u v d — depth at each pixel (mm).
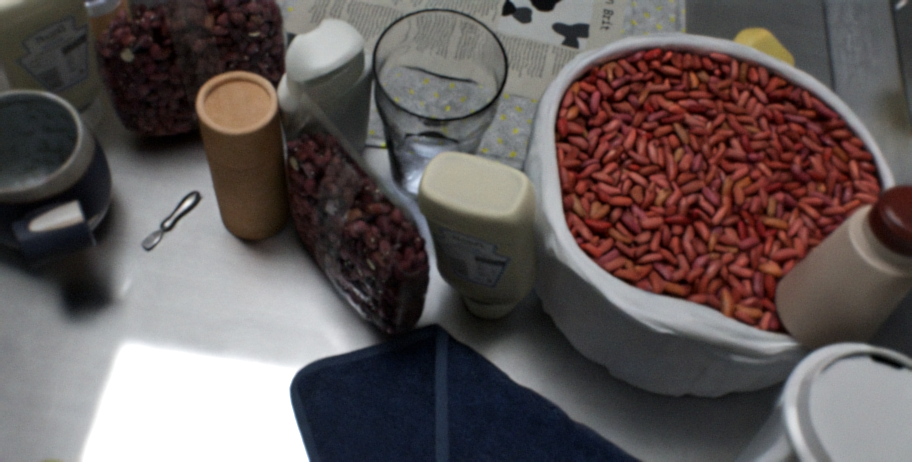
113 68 640
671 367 598
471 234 564
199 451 601
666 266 588
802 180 635
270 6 654
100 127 724
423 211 568
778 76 678
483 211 541
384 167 729
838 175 640
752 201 621
